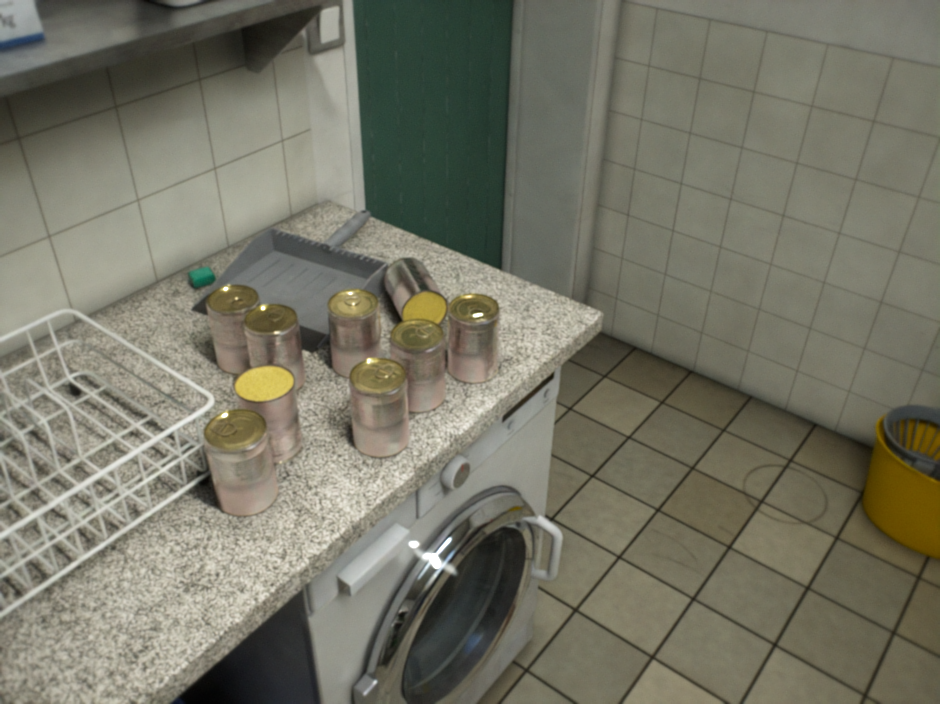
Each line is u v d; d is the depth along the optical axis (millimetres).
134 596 964
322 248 1499
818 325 2447
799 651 1976
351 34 1615
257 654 1363
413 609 1320
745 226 2442
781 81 2193
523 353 1334
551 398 1521
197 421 1028
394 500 1113
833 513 2316
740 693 1889
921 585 2131
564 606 2062
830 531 2265
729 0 2180
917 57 1982
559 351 1346
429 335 1183
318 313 1404
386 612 1359
